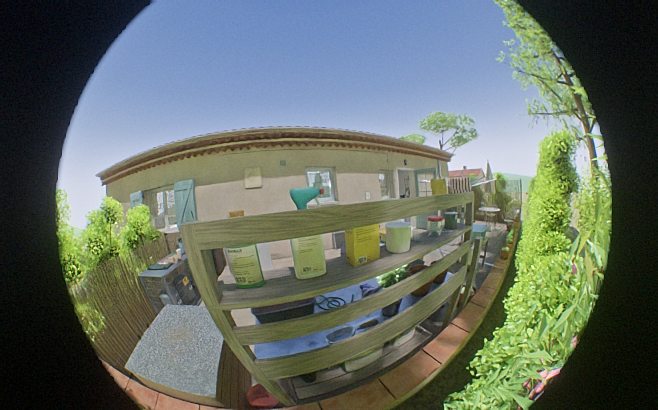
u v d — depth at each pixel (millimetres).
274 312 551
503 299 974
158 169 2146
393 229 513
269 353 420
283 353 431
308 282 386
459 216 5660
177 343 390
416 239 633
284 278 408
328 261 516
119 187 1446
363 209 380
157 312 800
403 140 4209
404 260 456
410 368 482
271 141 3154
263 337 300
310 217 332
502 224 3619
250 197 3212
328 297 819
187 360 316
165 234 1566
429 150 5023
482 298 789
